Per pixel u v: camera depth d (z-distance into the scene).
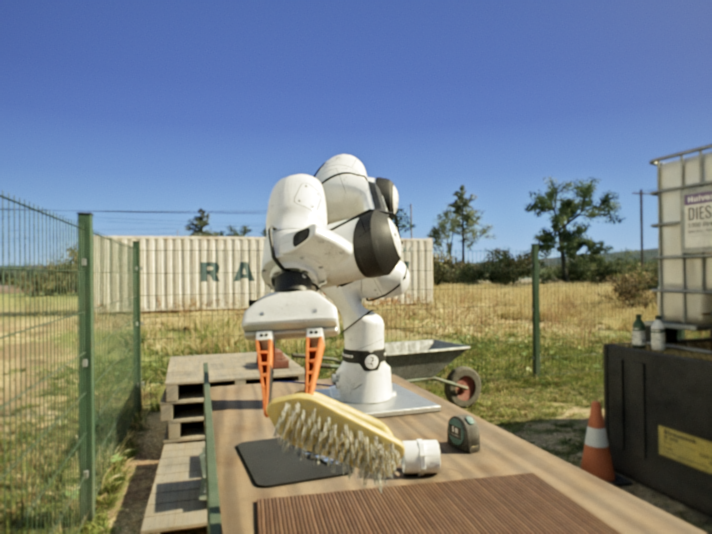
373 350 1.410
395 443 0.580
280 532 0.722
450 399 4.705
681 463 2.774
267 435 1.175
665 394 2.865
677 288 3.073
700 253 2.926
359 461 0.585
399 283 1.402
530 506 0.794
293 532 0.722
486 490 0.854
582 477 0.915
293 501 0.821
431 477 0.922
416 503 0.809
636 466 3.061
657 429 2.918
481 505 0.799
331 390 1.516
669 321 3.177
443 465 0.979
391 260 0.769
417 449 0.924
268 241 0.698
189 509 2.483
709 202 2.828
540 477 0.917
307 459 1.007
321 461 0.995
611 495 0.840
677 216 3.065
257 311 0.642
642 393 3.000
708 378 2.622
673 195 3.089
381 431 0.582
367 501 0.818
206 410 1.090
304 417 0.549
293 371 3.889
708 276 2.881
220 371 3.923
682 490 2.770
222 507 0.813
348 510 0.787
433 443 0.935
